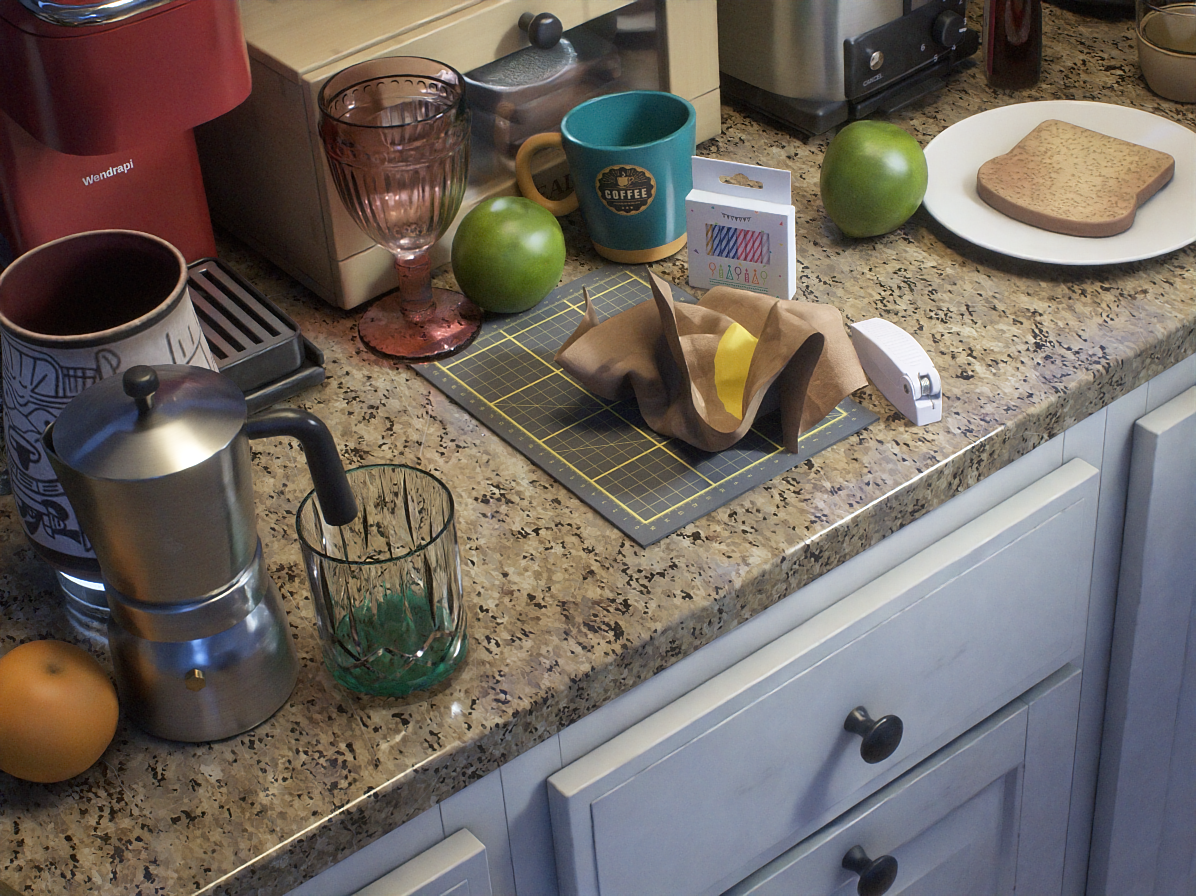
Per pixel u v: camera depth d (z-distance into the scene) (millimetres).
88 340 1089
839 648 1256
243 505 1071
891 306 1397
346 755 1112
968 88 1615
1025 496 1331
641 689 1191
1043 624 1385
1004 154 1493
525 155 1442
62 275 1168
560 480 1274
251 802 1090
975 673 1360
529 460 1295
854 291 1413
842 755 1307
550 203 1463
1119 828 1590
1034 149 1495
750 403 1228
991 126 1541
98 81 1172
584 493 1263
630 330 1297
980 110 1588
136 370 1041
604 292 1426
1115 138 1497
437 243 1441
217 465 1038
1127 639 1480
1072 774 1551
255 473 1302
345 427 1333
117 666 1119
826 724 1281
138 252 1163
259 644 1111
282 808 1085
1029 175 1471
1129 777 1562
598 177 1405
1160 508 1415
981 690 1374
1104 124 1536
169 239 1392
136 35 1168
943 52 1593
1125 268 1415
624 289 1427
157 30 1174
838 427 1296
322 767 1106
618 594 1196
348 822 1086
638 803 1200
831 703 1274
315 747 1118
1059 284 1405
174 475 1024
